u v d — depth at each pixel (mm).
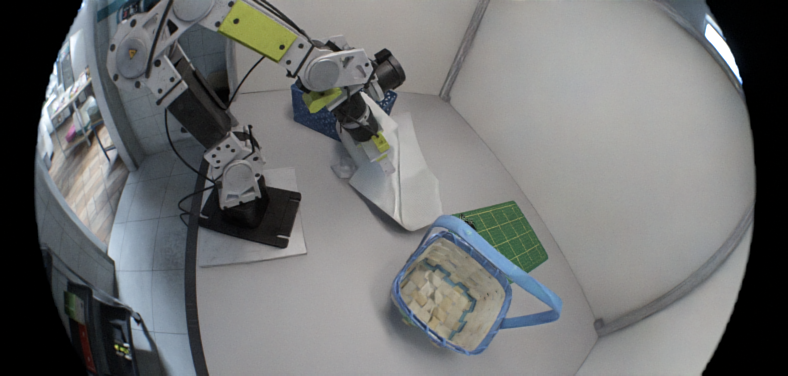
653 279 261
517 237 551
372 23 644
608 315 376
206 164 433
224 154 238
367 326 329
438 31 741
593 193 463
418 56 813
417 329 345
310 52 219
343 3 552
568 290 471
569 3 373
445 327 354
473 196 612
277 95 688
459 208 566
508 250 513
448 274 399
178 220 1013
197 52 918
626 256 357
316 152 559
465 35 776
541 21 489
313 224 428
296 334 286
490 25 679
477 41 761
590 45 374
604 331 360
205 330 226
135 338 395
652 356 112
